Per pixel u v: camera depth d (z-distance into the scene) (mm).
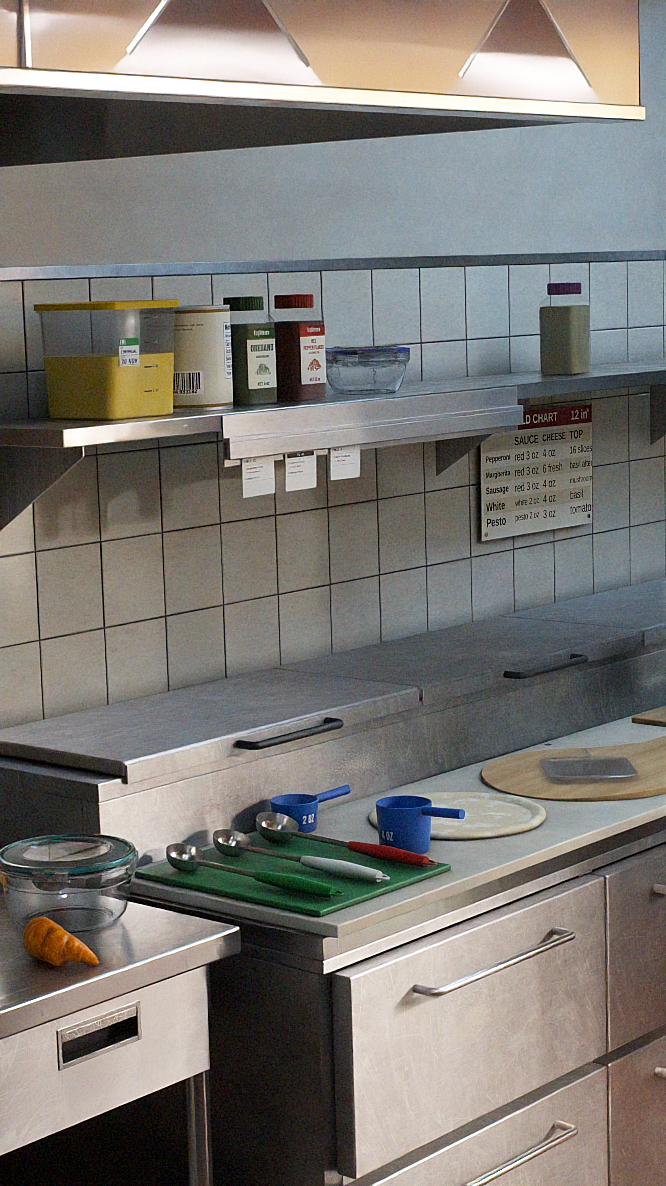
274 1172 3322
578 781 3981
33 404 3844
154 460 4075
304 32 2185
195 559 4174
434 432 4191
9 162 3343
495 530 4855
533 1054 3570
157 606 4107
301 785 3833
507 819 3749
